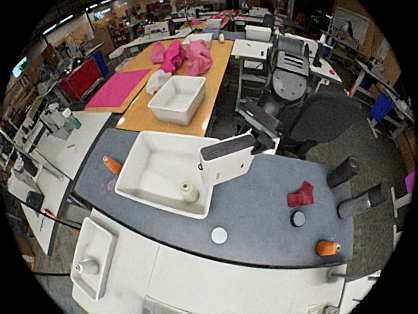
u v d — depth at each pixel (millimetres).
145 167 637
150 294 347
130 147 718
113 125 1917
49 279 662
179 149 631
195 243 467
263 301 311
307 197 493
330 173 542
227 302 327
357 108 460
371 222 837
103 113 887
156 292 353
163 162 649
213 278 380
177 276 389
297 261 383
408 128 875
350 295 127
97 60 2653
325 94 480
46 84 1797
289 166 589
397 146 1177
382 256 544
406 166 936
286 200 515
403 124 980
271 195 534
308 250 395
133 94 986
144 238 464
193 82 826
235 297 335
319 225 436
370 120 1604
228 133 1640
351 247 343
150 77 1095
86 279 341
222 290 354
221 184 579
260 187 557
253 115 264
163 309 316
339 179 437
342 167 417
